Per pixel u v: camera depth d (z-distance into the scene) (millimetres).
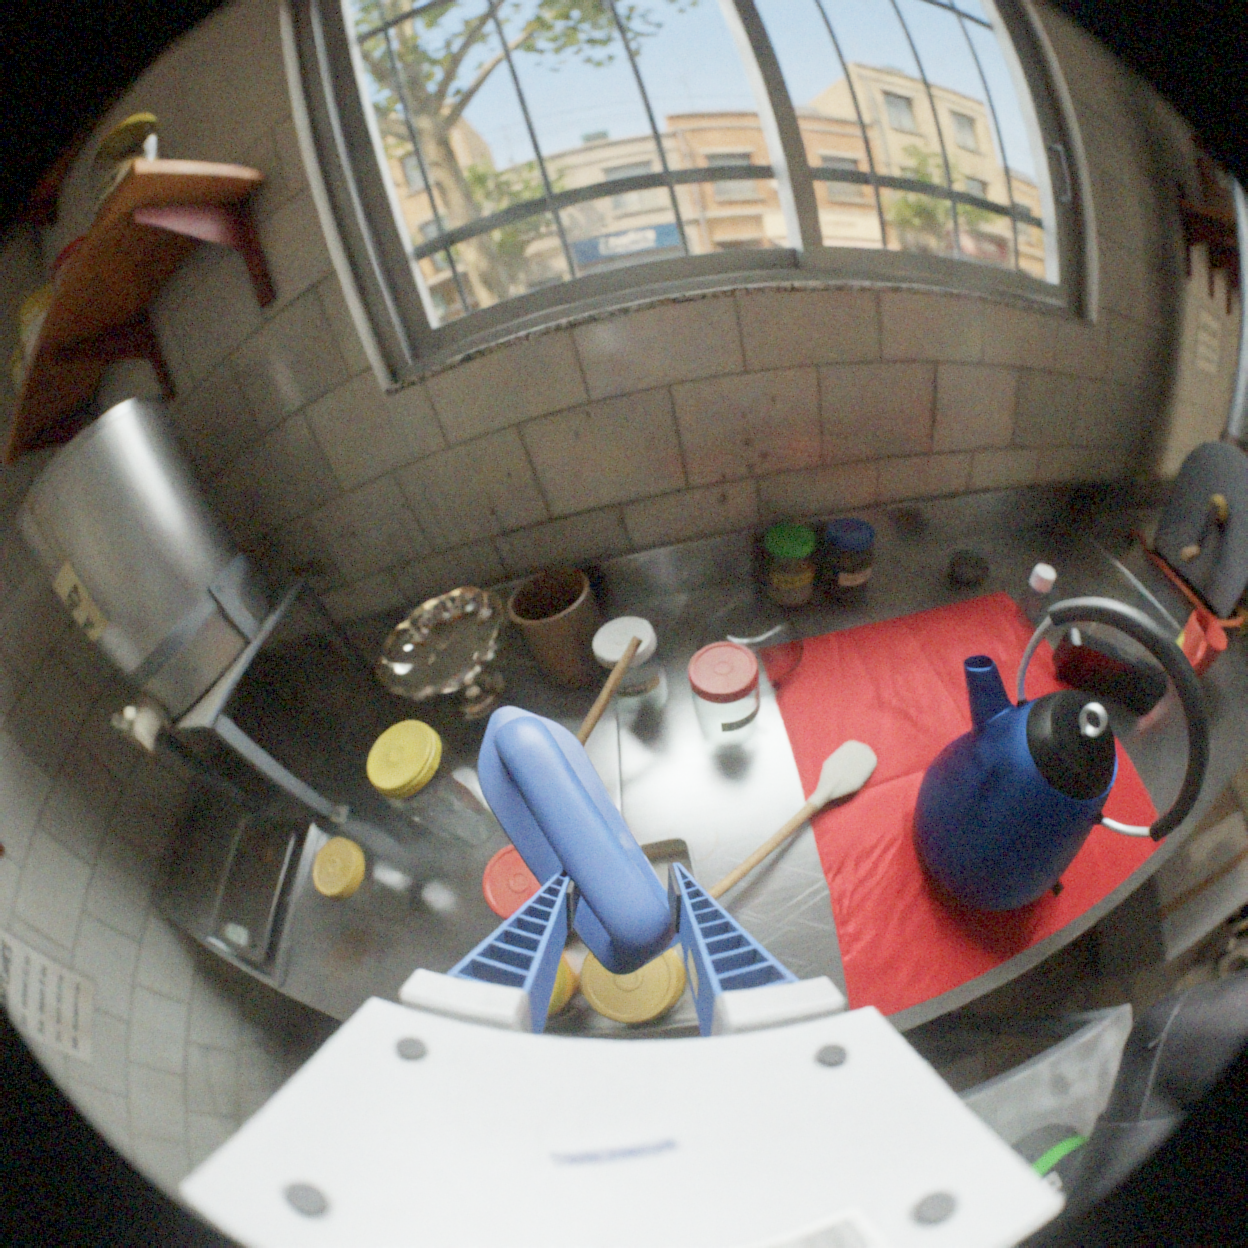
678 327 423
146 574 257
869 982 237
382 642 712
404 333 440
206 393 363
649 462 541
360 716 625
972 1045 384
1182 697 87
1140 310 243
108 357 183
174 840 443
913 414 487
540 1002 80
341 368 404
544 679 600
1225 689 197
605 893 142
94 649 350
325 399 427
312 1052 470
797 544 533
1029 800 181
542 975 86
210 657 346
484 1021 56
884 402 479
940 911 259
